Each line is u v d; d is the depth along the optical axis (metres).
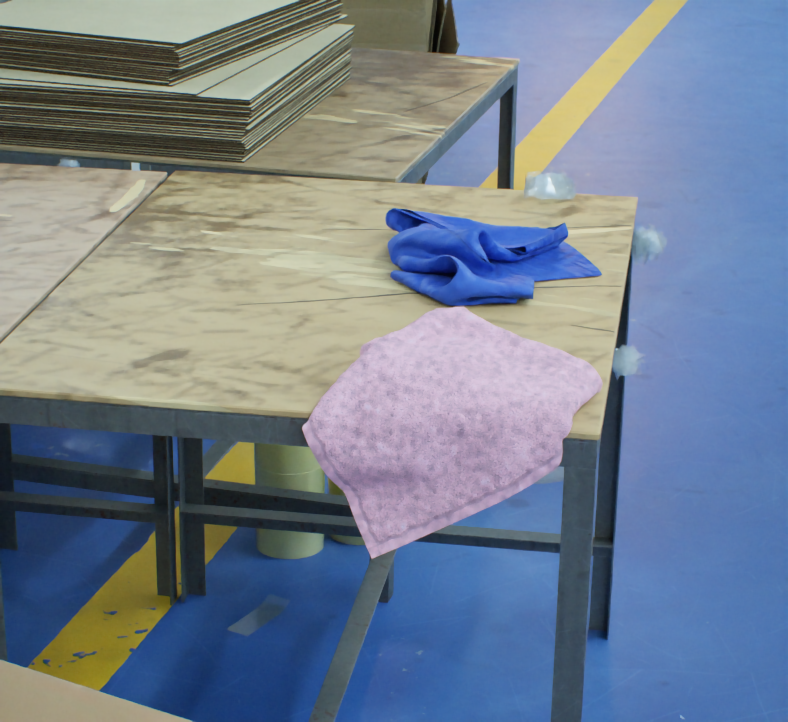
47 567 3.019
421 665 2.758
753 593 2.979
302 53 3.029
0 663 1.436
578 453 1.872
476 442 1.869
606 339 2.103
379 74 3.306
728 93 6.170
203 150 2.767
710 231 4.755
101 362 2.013
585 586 1.921
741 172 5.276
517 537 2.802
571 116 5.834
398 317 2.157
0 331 2.094
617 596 2.963
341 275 2.291
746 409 3.679
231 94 2.760
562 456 1.876
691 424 3.606
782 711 2.653
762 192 5.094
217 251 2.370
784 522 3.217
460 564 3.056
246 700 2.660
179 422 1.925
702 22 7.277
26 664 2.738
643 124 5.761
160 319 2.138
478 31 7.024
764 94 6.169
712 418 3.634
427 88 3.213
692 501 3.289
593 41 6.896
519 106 5.943
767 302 4.264
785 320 4.155
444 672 2.741
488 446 1.866
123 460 3.408
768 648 2.818
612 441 2.753
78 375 1.977
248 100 2.732
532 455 1.862
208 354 2.040
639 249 2.506
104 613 2.883
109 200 2.569
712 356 3.942
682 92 6.169
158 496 2.881
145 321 2.131
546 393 1.879
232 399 1.924
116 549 3.083
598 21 7.249
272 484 3.022
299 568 3.033
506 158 3.510
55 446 3.459
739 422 3.618
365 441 1.880
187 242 2.402
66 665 2.737
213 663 2.752
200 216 2.507
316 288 2.246
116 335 2.089
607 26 7.161
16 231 2.434
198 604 2.916
